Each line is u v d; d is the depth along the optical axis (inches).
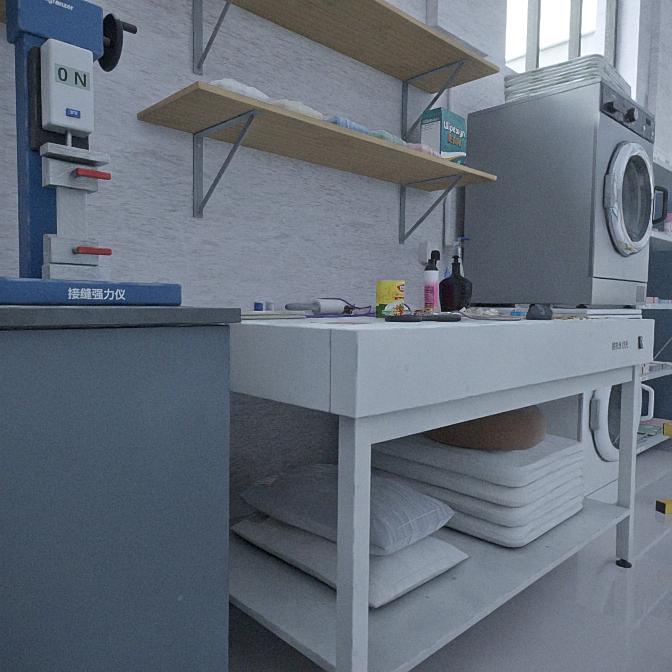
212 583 36.97
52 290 33.42
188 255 63.77
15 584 28.77
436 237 96.31
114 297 36.00
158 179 60.87
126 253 58.79
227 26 65.96
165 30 60.69
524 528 59.98
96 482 31.37
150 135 60.03
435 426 42.21
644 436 124.33
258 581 51.89
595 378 63.08
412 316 48.41
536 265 88.35
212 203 65.62
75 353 30.25
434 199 95.41
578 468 69.42
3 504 28.20
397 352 36.36
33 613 29.43
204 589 36.57
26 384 28.66
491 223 93.87
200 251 64.81
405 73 85.13
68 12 39.78
